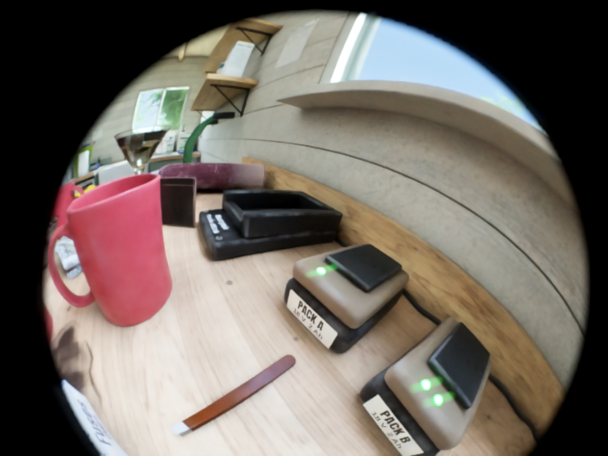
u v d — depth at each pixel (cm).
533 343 10.7
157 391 7.6
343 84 15.6
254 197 25.7
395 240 23.4
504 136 7.2
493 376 14.2
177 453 5.3
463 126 11.4
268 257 21.6
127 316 9.1
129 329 9.5
